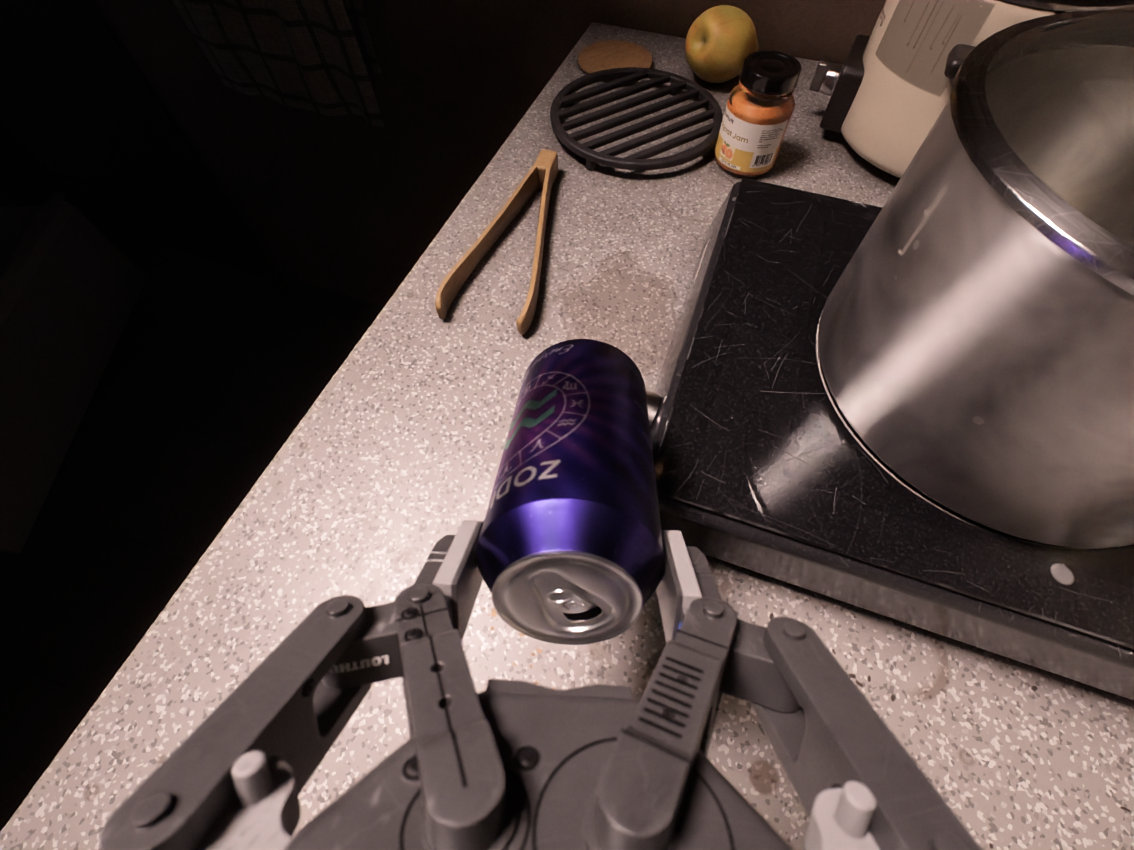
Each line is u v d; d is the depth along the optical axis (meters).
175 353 1.488
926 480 0.246
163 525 1.227
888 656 0.280
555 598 0.149
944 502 0.248
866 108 0.463
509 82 0.762
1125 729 0.263
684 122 0.507
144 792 0.080
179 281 1.633
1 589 1.151
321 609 0.122
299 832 0.078
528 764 0.088
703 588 0.145
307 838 0.076
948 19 0.379
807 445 0.272
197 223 1.502
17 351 1.141
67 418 1.246
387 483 0.330
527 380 0.215
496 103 0.797
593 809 0.081
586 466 0.152
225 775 0.084
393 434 0.348
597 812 0.076
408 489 0.328
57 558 1.186
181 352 1.490
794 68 0.424
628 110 0.550
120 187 1.501
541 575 0.143
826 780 0.098
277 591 0.295
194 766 0.085
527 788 0.085
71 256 1.292
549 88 0.571
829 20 0.576
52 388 1.214
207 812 0.081
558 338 0.391
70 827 0.241
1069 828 0.242
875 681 0.273
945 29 0.383
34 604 1.135
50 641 1.097
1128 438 0.174
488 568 0.148
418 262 0.431
